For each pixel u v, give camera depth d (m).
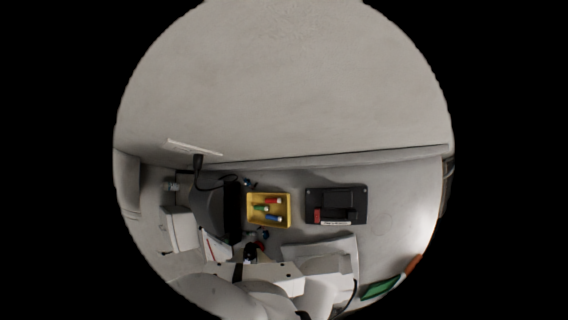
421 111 0.053
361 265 0.182
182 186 0.660
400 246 0.146
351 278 0.122
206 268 0.091
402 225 0.164
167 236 0.352
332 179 0.265
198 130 0.111
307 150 0.201
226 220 0.284
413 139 0.117
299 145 0.173
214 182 0.274
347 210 0.225
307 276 0.156
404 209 0.173
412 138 0.114
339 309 0.119
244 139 0.146
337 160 0.214
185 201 0.614
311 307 0.078
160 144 0.145
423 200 0.146
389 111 0.070
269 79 0.055
